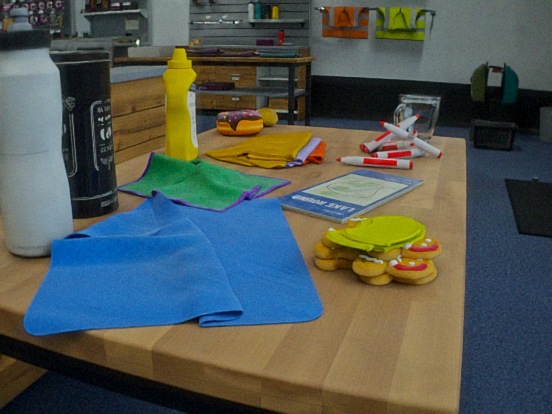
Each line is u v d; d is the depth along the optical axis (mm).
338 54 6176
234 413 402
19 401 1370
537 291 2041
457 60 5743
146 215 633
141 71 1805
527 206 3109
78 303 426
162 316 411
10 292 442
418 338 384
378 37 5717
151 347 372
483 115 5814
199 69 6329
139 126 1857
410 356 361
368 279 470
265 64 4300
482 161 4295
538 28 5344
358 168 883
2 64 461
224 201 694
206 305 414
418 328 397
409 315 417
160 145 2008
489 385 1470
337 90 6303
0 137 479
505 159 4390
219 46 6144
